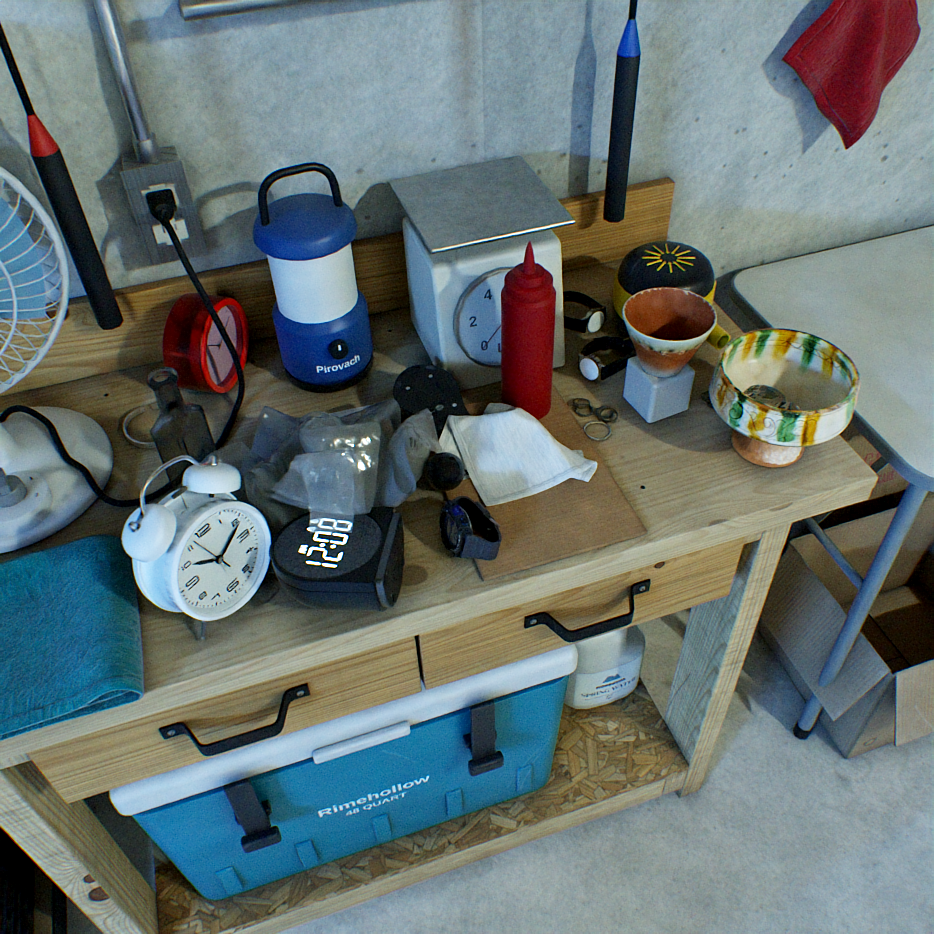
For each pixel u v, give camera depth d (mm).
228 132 941
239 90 916
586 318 1071
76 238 893
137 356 1064
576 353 1065
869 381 1102
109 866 1110
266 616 809
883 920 1348
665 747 1429
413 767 1182
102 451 947
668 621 1742
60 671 751
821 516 1370
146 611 817
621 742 1438
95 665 743
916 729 1384
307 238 891
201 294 896
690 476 916
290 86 930
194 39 870
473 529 869
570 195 1132
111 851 1135
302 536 798
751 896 1379
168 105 903
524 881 1405
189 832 1104
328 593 753
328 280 934
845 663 1407
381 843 1328
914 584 1774
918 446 1019
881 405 1070
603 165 1118
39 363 1029
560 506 887
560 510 883
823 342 902
